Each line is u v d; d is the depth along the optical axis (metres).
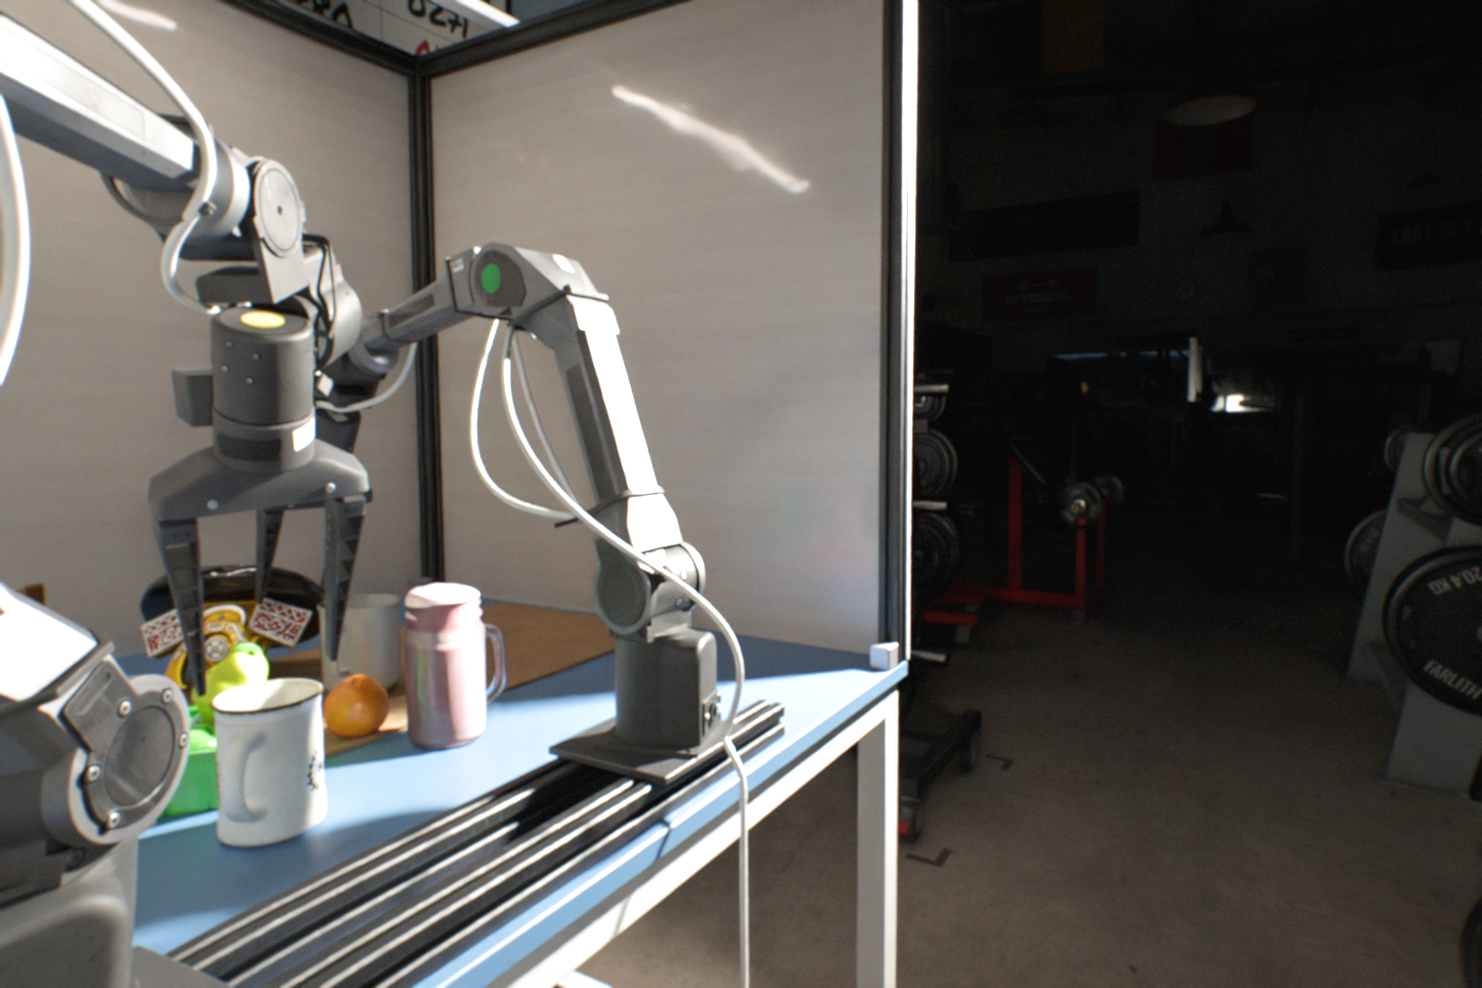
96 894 0.357
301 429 0.552
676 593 0.733
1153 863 2.260
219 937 0.484
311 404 0.561
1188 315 17.014
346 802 0.716
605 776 0.740
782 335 1.189
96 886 0.363
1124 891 2.128
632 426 0.756
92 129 0.390
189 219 0.449
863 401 1.134
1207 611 5.141
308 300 0.563
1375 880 2.203
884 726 1.094
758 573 1.234
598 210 1.341
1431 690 2.596
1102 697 3.591
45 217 1.088
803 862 2.274
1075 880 2.181
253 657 0.733
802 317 1.172
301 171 1.344
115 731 0.364
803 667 1.093
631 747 0.720
